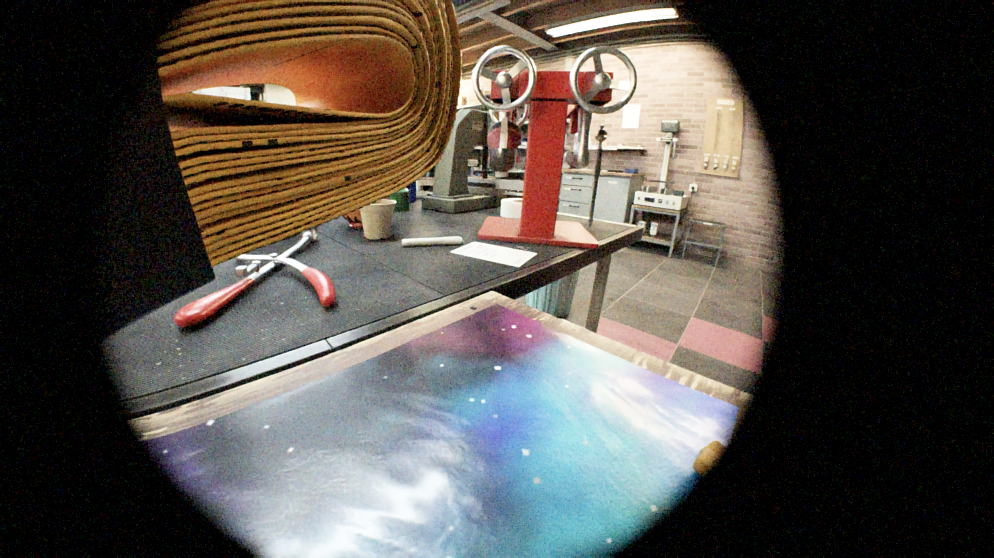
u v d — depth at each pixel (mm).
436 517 141
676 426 189
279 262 499
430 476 164
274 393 223
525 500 149
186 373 248
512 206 1004
